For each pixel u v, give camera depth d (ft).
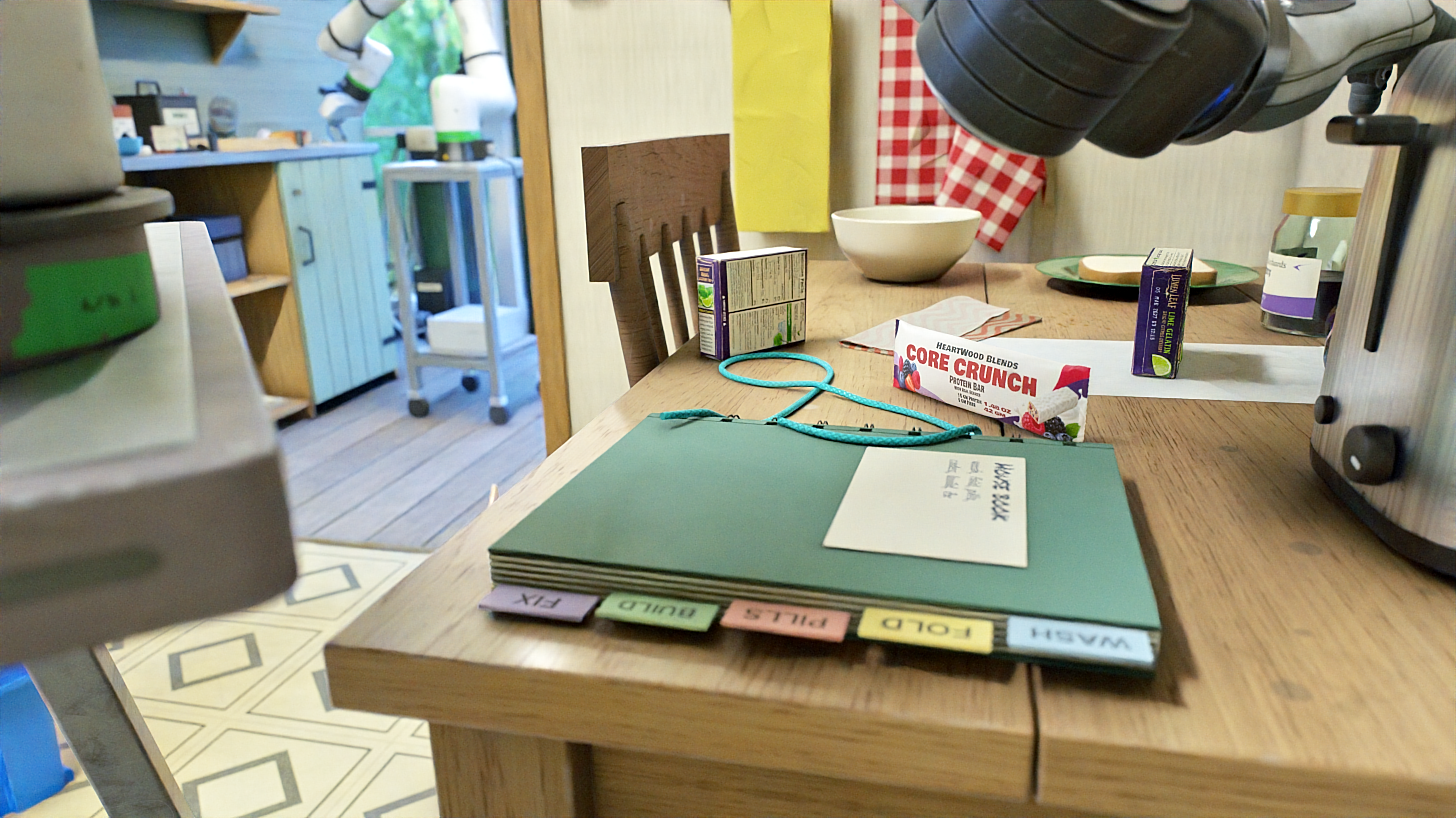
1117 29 0.977
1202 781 0.865
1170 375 2.008
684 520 1.213
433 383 11.555
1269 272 2.416
